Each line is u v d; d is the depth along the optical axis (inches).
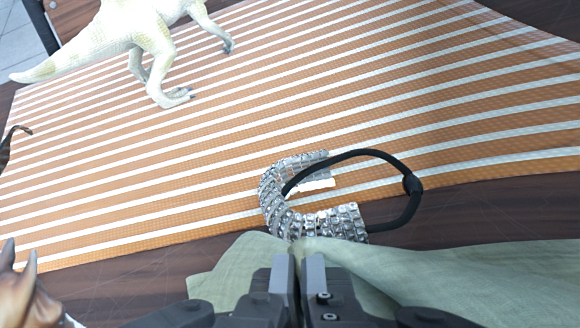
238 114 14.41
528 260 8.49
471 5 13.27
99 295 12.03
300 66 14.69
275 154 12.59
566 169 9.39
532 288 6.09
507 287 5.99
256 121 13.83
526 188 9.38
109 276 12.31
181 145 14.57
